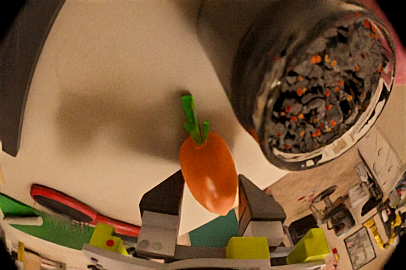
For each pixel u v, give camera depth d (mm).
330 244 3625
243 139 173
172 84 123
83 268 561
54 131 125
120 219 247
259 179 231
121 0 78
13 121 97
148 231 113
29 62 75
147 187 199
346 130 69
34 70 86
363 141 1356
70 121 123
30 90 96
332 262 3329
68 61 93
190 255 106
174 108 136
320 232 113
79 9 74
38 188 161
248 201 137
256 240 104
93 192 190
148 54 105
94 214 213
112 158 159
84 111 121
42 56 84
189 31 100
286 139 66
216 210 169
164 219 118
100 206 214
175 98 131
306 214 3808
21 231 269
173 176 161
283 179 2181
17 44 64
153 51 104
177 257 104
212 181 137
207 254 108
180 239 3070
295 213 3442
